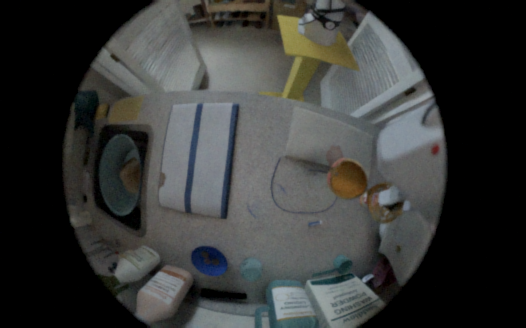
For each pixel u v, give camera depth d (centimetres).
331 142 36.1
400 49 22.6
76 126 26.9
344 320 13.5
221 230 35.3
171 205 34.7
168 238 34.9
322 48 40.2
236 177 36.3
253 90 131.9
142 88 60.4
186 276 31.3
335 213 35.7
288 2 84.8
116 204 40.5
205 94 37.9
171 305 18.4
